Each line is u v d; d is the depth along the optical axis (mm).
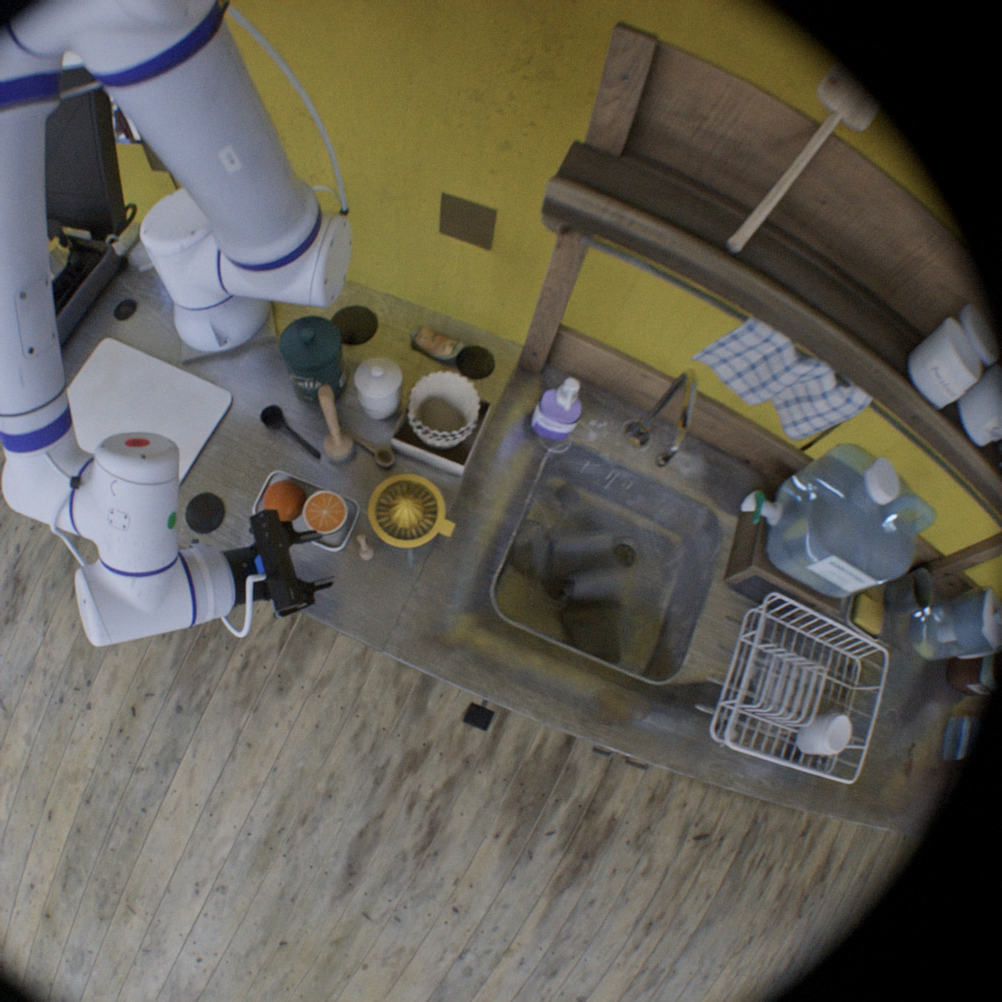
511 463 957
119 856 1467
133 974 1295
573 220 496
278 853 1507
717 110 411
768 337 571
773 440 854
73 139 888
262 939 1392
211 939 1381
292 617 1747
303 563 905
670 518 1035
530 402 994
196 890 1444
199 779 1576
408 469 954
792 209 463
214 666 1695
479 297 1072
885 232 392
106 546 569
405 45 589
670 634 957
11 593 1755
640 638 1007
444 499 937
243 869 1479
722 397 964
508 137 687
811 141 355
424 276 1089
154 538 578
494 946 1387
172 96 365
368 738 1629
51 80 311
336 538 913
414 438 970
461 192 834
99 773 1563
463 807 1557
